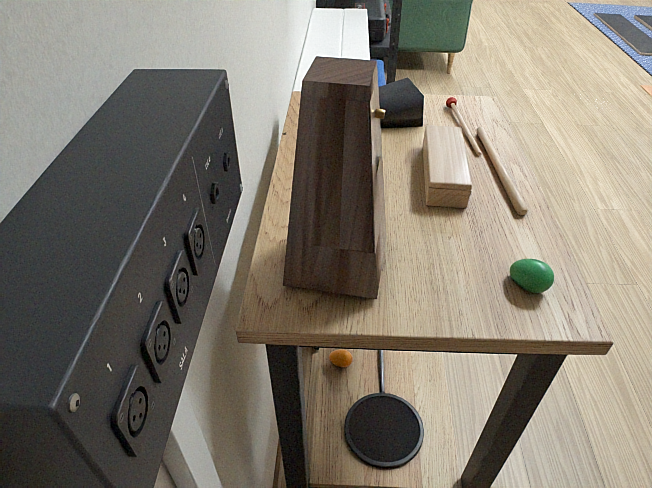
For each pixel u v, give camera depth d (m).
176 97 0.288
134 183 0.220
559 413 1.316
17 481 0.173
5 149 0.204
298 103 0.950
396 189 0.733
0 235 0.193
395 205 0.703
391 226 0.667
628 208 2.015
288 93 1.174
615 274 1.720
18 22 0.207
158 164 0.232
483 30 3.714
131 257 0.186
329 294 0.573
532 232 0.658
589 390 1.369
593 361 1.443
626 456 1.220
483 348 0.535
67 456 0.155
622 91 2.902
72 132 0.256
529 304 0.561
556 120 2.602
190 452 0.410
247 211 0.733
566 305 0.560
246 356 0.759
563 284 0.585
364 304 0.562
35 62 0.221
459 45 2.888
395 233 0.656
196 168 0.264
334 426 0.977
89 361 0.156
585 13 4.108
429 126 0.794
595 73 3.106
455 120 0.900
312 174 0.480
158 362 0.217
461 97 0.974
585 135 2.481
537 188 0.736
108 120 0.267
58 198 0.212
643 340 1.499
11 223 0.199
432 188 0.680
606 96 2.843
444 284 0.586
